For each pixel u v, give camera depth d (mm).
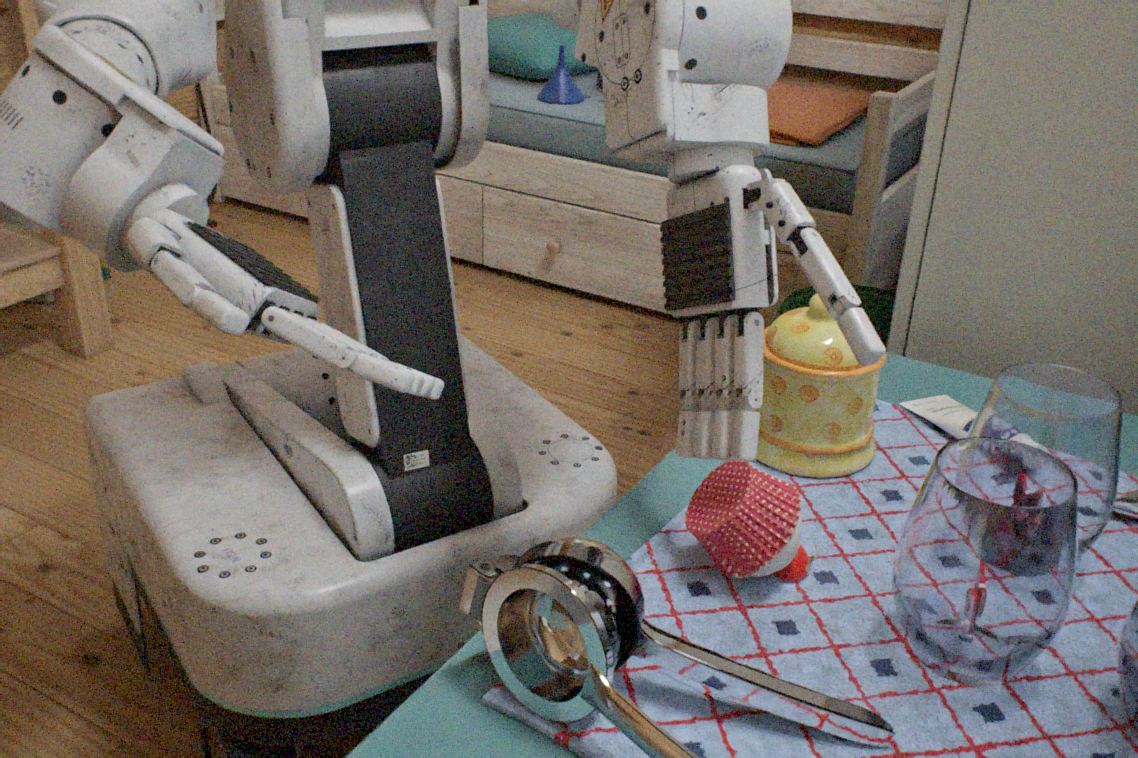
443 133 1130
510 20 2980
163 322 2524
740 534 670
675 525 753
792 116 2555
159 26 858
